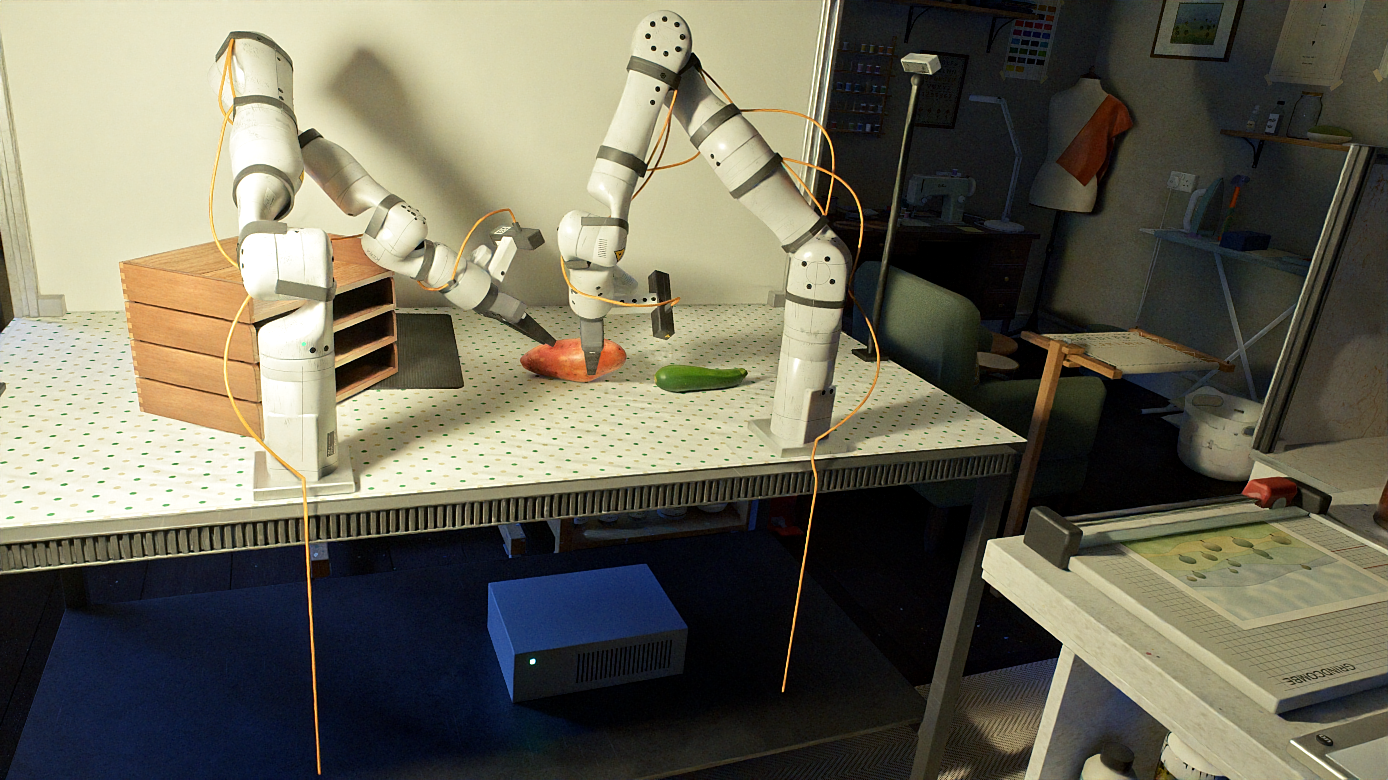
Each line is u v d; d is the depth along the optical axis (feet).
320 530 4.047
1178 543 3.976
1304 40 13.771
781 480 4.877
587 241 4.596
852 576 9.561
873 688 6.654
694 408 5.560
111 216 5.999
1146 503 11.954
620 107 4.627
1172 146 15.906
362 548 9.160
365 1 6.093
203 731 5.642
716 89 7.187
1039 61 16.862
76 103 5.715
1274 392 6.351
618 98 6.932
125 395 4.939
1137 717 3.904
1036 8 16.440
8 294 12.195
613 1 6.669
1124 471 12.883
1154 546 3.928
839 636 7.213
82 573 6.583
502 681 6.337
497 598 6.575
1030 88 17.003
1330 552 4.036
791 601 7.610
